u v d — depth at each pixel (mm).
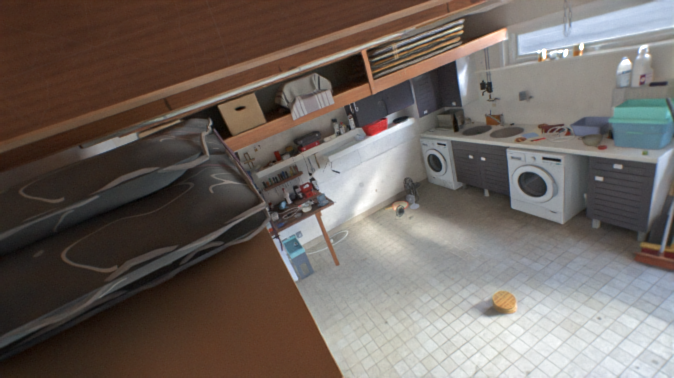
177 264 393
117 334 357
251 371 245
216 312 332
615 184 2544
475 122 4276
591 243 2778
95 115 289
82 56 266
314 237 4355
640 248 2562
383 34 1012
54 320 247
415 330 2563
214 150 741
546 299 2425
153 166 317
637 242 2625
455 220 3793
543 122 3411
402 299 2918
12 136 261
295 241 3861
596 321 2147
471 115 4299
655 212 2464
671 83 2360
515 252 2984
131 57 281
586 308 2254
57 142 733
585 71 2832
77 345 364
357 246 3990
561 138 2973
